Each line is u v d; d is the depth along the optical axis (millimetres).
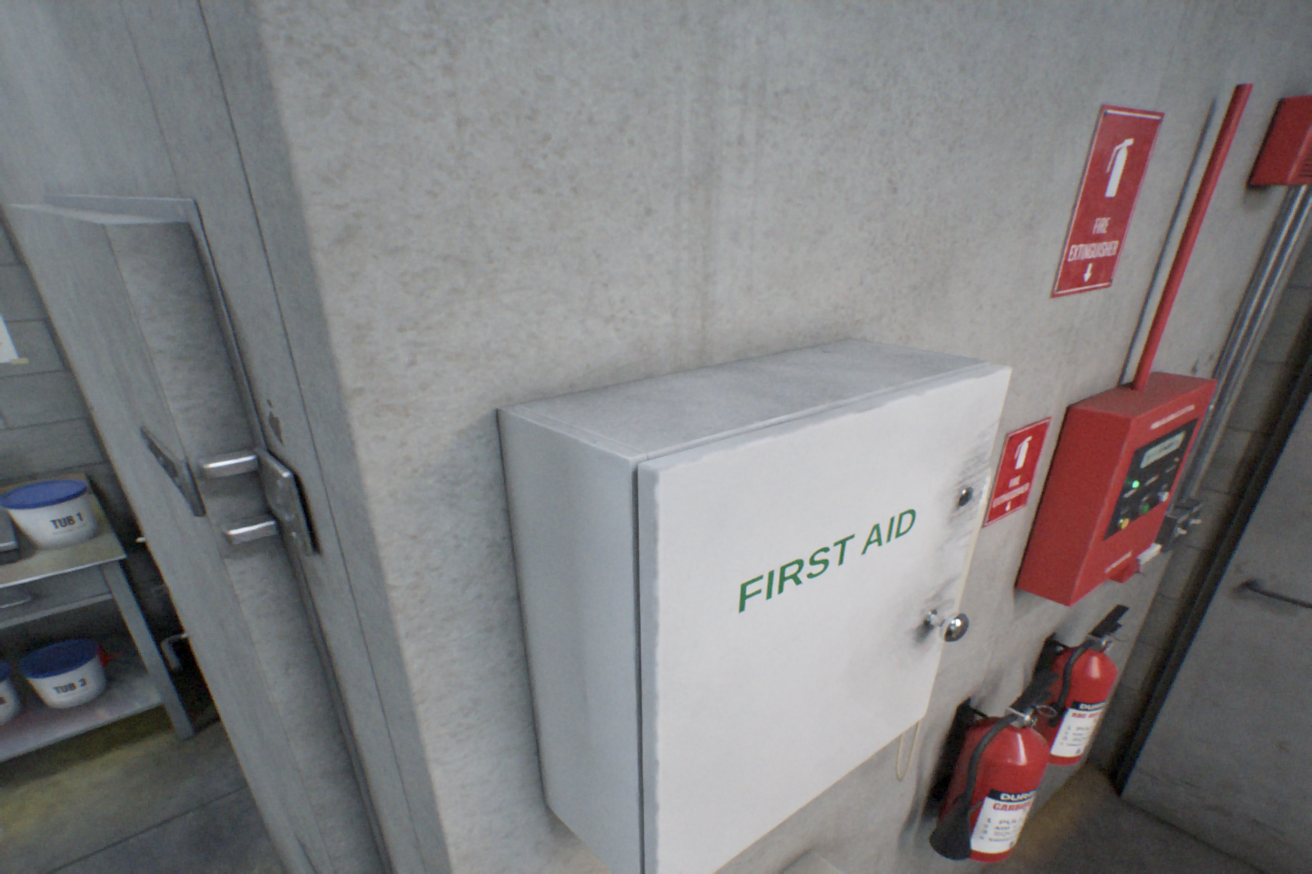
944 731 1325
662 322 533
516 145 415
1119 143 866
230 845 2102
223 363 577
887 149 614
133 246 513
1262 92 1086
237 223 449
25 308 2301
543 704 584
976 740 1270
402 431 439
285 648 706
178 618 2803
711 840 569
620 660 464
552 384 494
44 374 2392
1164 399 1109
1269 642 1807
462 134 394
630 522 402
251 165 393
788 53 510
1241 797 1983
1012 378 935
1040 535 1184
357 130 362
